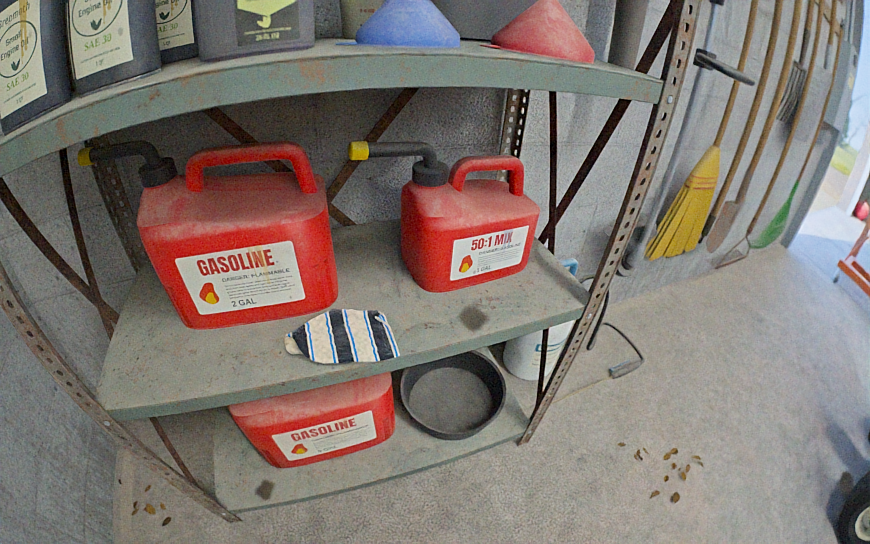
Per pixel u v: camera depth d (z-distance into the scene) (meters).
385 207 0.827
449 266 0.598
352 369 0.497
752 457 0.908
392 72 0.278
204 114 0.549
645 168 0.459
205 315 0.499
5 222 0.421
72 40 0.182
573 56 0.357
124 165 0.529
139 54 0.229
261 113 0.594
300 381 0.474
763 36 0.871
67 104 0.213
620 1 0.594
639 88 0.373
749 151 1.259
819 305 1.608
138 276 0.600
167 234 0.406
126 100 0.201
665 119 0.415
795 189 1.500
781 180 1.583
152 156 0.399
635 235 1.065
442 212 0.547
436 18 0.313
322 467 0.814
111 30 0.197
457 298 0.624
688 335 1.390
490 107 0.760
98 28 0.189
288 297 0.531
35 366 0.519
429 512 0.831
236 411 0.638
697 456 0.939
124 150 0.374
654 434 1.022
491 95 0.742
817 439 0.905
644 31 0.748
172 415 0.942
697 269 1.719
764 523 0.704
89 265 0.437
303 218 0.469
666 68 0.397
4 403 0.360
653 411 1.093
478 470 0.935
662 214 1.267
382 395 0.754
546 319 0.602
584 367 1.246
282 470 0.791
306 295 0.542
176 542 0.638
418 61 0.279
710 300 1.590
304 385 0.482
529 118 0.811
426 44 0.310
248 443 0.833
